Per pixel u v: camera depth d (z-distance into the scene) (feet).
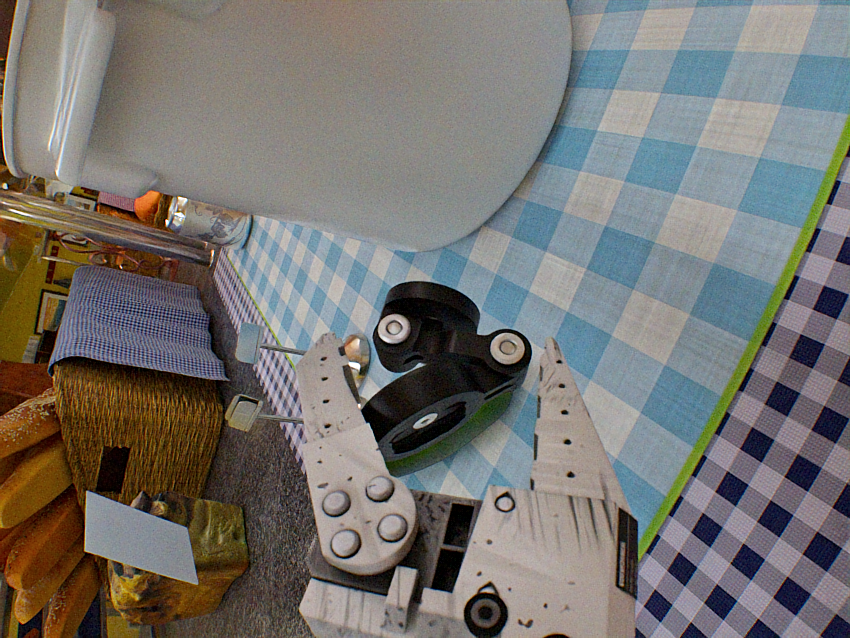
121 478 2.618
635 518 0.357
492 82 0.868
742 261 0.674
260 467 1.974
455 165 0.936
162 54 0.640
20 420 1.856
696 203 0.745
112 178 0.799
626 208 0.848
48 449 2.021
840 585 0.504
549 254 0.971
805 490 0.560
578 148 0.958
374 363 1.410
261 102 0.738
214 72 0.682
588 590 0.308
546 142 1.031
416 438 0.557
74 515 2.153
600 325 0.849
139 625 7.570
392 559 0.336
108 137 0.727
